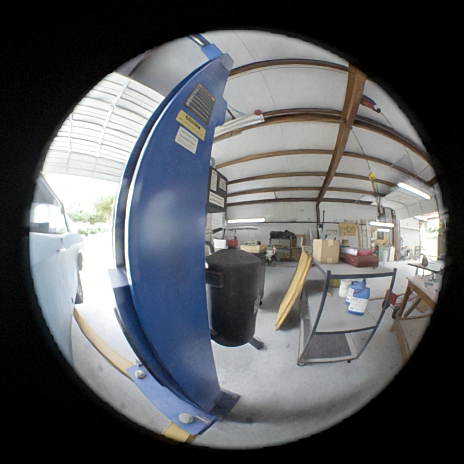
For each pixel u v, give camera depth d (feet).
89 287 3.742
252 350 3.061
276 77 2.007
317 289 4.176
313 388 0.951
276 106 4.592
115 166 5.606
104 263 9.911
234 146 9.656
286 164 11.677
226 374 1.997
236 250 1.327
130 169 0.890
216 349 3.071
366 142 3.838
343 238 17.003
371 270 1.539
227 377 1.882
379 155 3.917
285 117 5.381
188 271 0.902
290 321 4.577
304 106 3.890
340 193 14.760
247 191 20.365
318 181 13.444
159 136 0.518
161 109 0.885
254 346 3.220
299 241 18.701
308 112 4.342
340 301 2.825
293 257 20.153
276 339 3.525
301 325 3.592
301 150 8.740
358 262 1.943
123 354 1.404
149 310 0.550
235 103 4.571
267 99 4.031
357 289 2.083
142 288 0.536
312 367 1.755
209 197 1.363
